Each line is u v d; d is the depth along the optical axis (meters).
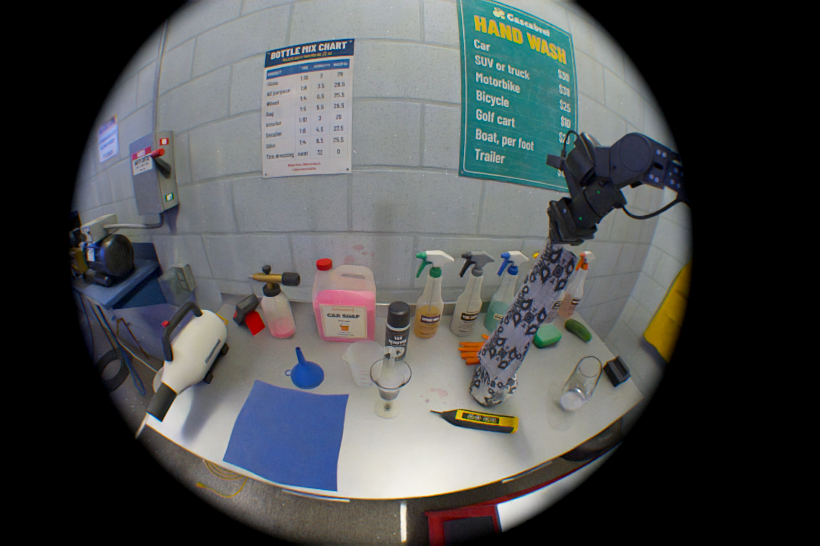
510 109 0.548
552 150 0.591
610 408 0.309
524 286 0.411
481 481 0.268
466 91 0.535
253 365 0.571
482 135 0.590
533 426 0.368
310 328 0.759
